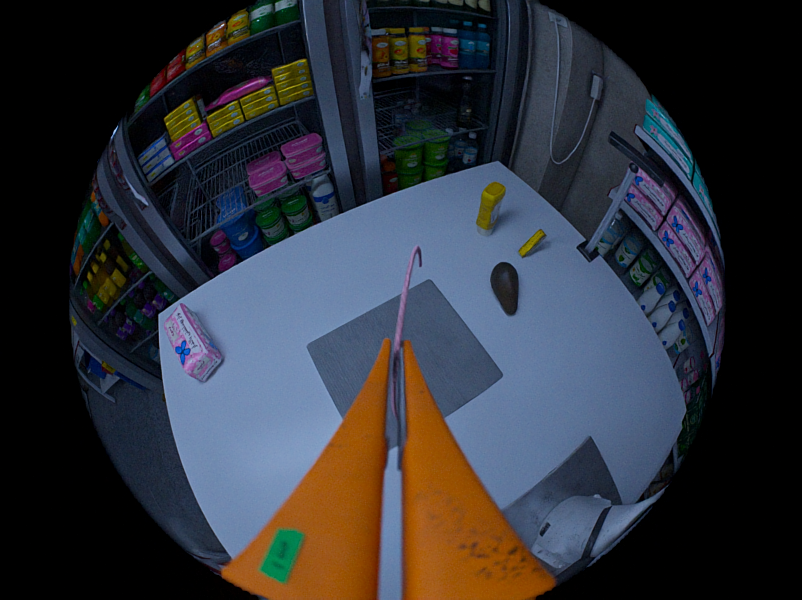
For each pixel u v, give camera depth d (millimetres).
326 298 635
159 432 1127
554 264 658
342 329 592
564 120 788
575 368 520
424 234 717
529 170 1097
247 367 556
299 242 726
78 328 423
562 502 363
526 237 704
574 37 391
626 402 459
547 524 334
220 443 465
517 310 598
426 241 705
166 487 922
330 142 658
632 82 428
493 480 424
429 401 86
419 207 770
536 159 1021
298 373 549
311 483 51
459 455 63
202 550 683
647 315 807
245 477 431
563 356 536
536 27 495
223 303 642
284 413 506
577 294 610
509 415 487
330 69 480
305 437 482
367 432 70
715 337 371
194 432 471
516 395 505
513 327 579
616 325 560
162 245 617
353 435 68
